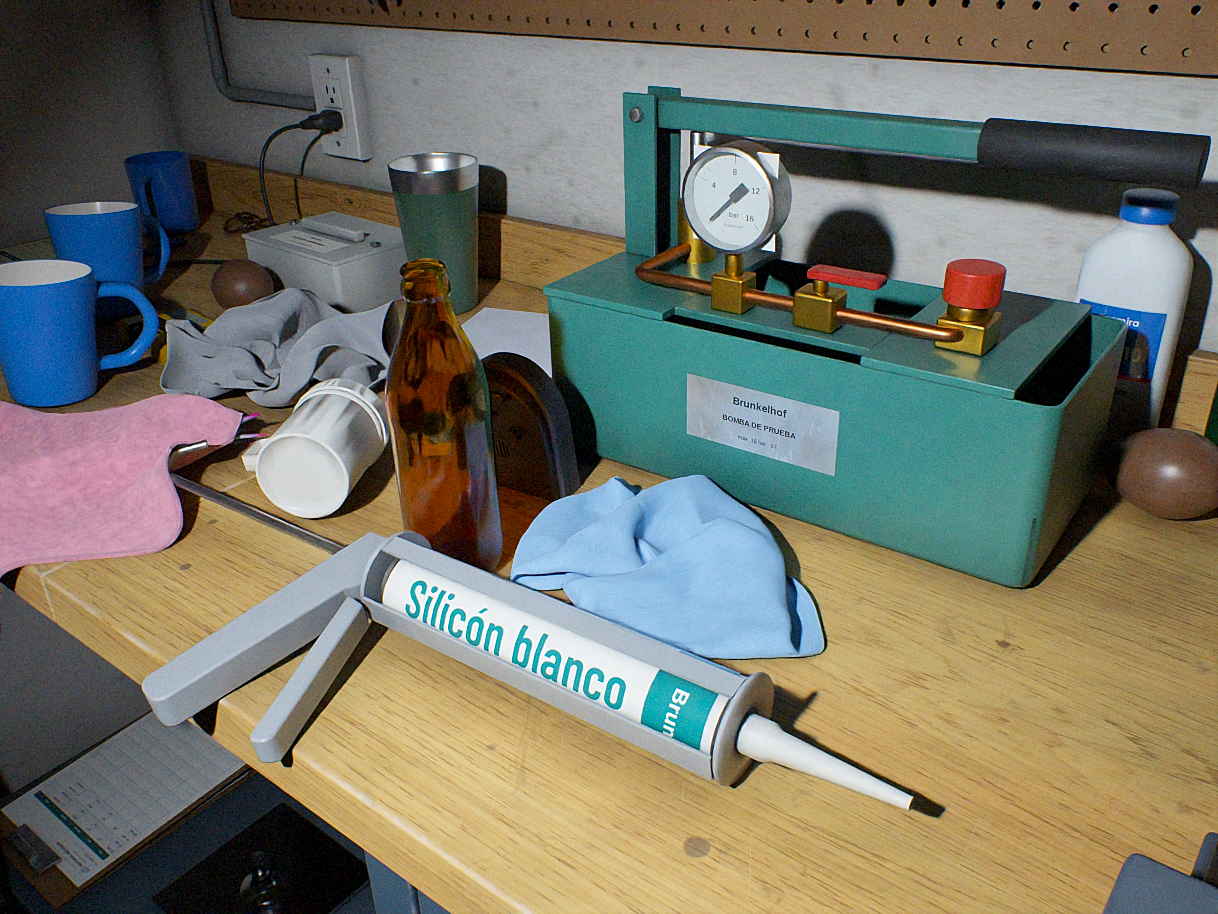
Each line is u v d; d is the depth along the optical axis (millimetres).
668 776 503
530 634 530
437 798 495
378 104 1225
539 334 1023
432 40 1132
